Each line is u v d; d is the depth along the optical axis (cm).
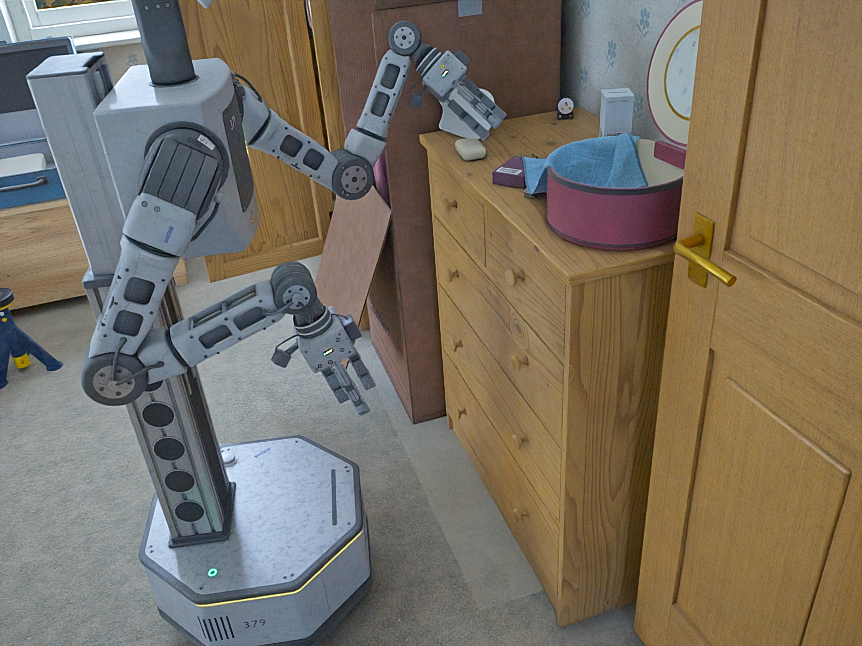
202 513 167.8
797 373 105.9
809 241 98.4
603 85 192.6
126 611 189.3
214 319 123.4
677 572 150.4
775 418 113.1
